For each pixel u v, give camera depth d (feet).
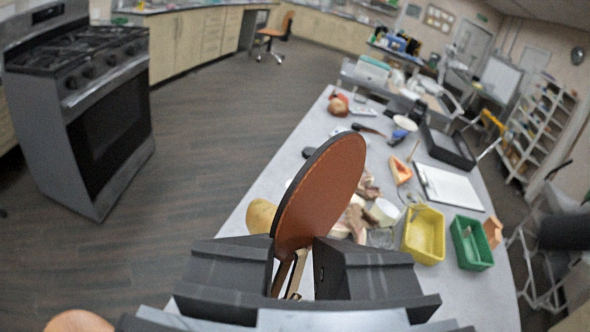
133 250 3.830
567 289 4.237
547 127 7.491
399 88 5.209
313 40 19.330
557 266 4.741
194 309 0.200
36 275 2.550
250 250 0.261
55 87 2.240
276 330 0.175
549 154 7.694
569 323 2.588
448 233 2.291
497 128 13.161
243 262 0.252
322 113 3.655
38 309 2.135
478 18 14.947
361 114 3.873
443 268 1.922
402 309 0.196
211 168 6.017
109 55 3.212
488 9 14.271
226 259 0.252
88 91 2.919
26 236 2.941
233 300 0.197
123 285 3.266
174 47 8.196
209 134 7.040
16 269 2.348
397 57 9.852
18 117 2.577
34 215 3.358
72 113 2.643
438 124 12.347
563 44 7.016
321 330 0.178
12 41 1.998
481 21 15.066
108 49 3.178
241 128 7.634
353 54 18.935
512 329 1.403
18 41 2.150
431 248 2.069
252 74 11.244
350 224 1.895
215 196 5.383
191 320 0.186
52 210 3.666
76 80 2.514
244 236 0.388
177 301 0.196
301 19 18.520
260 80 10.868
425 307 0.199
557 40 7.518
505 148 9.605
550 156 7.626
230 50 12.146
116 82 3.651
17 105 2.429
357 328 0.180
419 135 3.960
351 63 5.841
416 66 9.755
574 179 6.870
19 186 3.605
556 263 4.847
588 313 2.091
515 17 12.202
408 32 17.848
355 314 0.193
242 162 6.459
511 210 7.724
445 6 15.679
